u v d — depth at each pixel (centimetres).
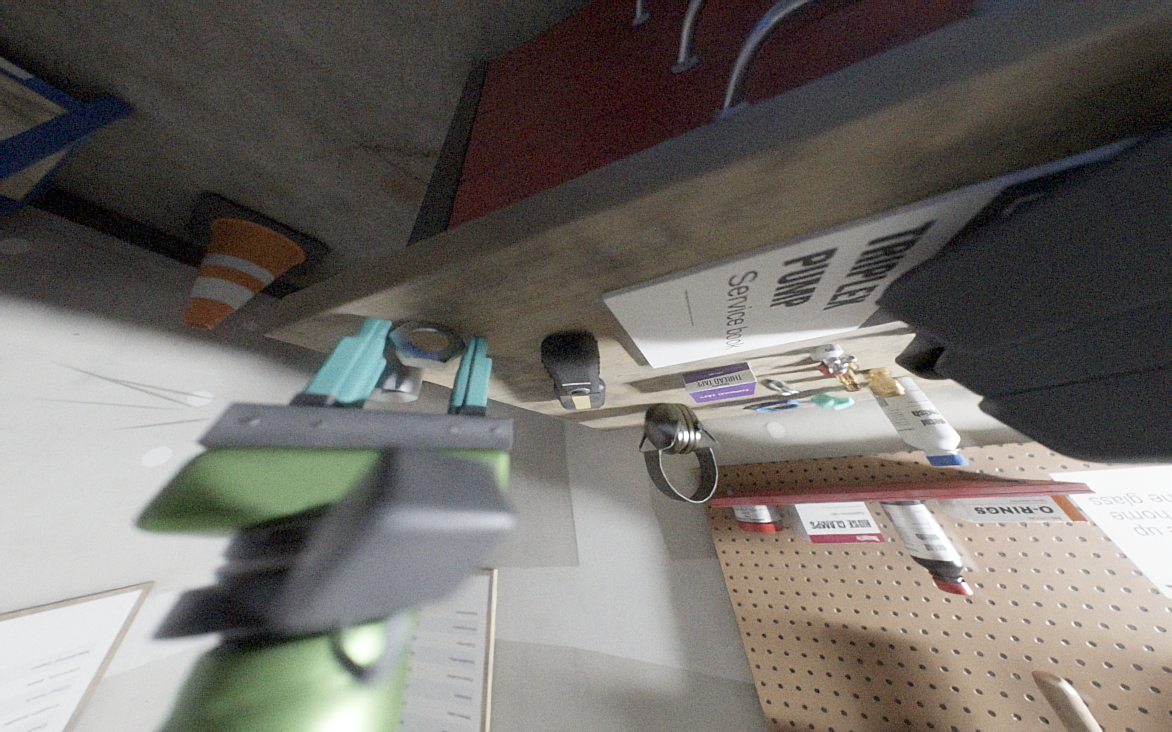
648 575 59.0
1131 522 40.6
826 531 44.4
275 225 85.7
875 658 42.8
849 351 29.1
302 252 95.7
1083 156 10.2
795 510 47.5
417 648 66.7
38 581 57.8
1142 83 8.3
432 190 32.9
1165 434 10.5
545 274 14.3
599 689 53.6
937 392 56.5
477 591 67.9
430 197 32.1
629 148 20.0
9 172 45.0
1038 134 9.5
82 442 66.1
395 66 56.3
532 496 75.6
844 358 28.5
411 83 58.8
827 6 19.6
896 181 10.8
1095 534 41.2
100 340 72.1
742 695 47.2
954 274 11.3
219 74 55.4
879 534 42.7
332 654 5.8
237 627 6.2
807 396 50.9
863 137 9.1
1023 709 36.9
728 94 16.7
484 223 14.0
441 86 59.7
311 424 10.0
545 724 53.9
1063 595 39.8
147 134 63.5
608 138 21.8
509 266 13.5
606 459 73.2
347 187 78.1
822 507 46.0
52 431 63.4
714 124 11.1
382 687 7.3
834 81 9.8
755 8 23.4
